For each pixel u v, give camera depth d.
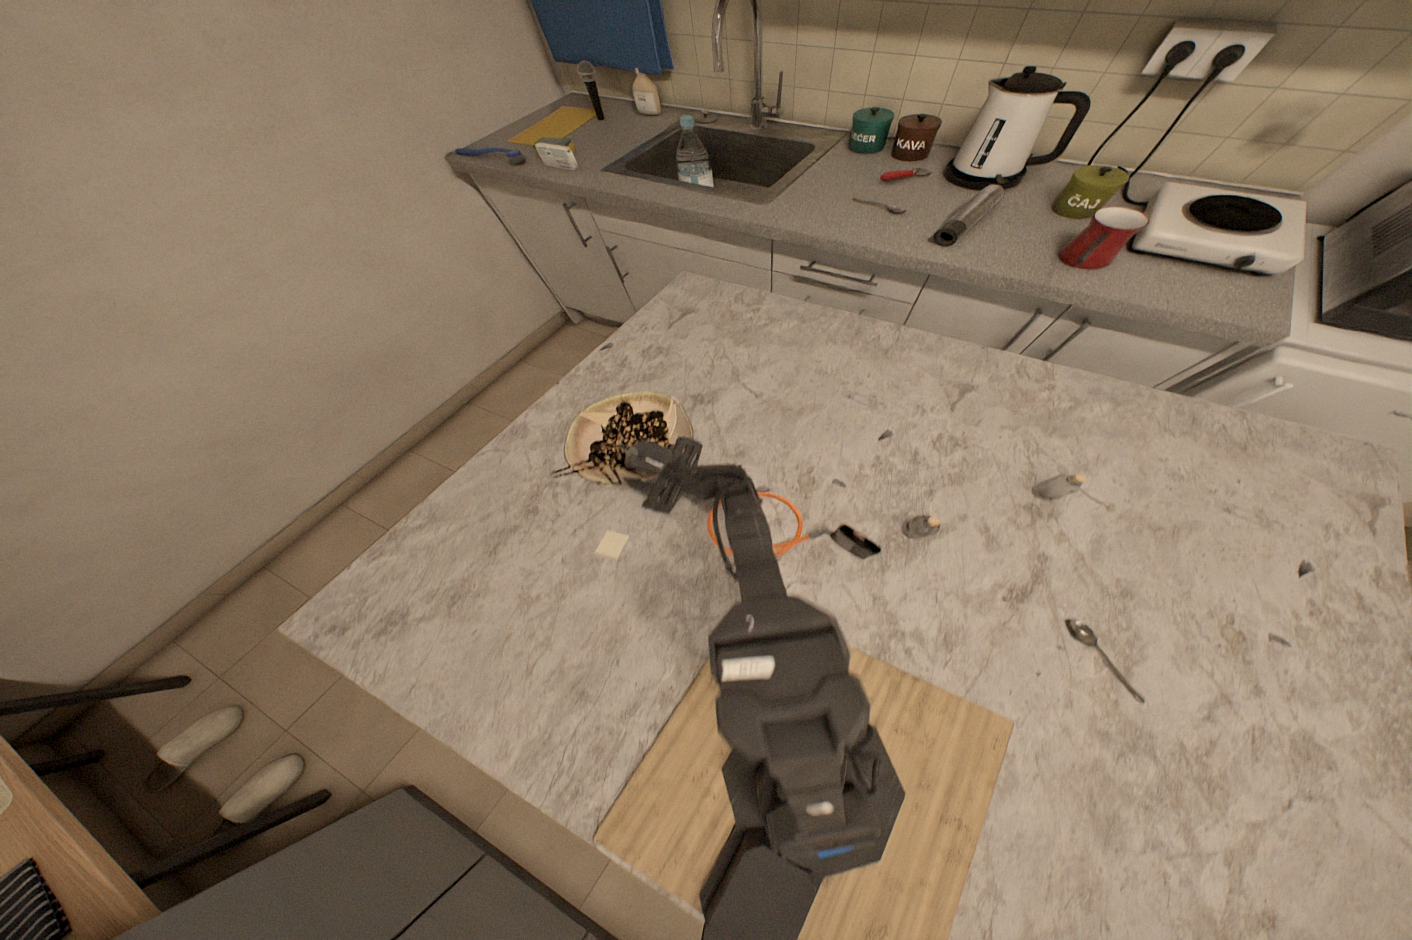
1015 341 1.055
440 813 1.104
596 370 0.948
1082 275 0.855
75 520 1.072
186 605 1.379
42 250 0.838
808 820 0.363
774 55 1.132
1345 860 0.488
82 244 0.872
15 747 1.203
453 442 1.753
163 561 1.267
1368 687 0.572
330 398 1.409
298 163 1.064
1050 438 0.798
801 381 0.901
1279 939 0.459
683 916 0.998
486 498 0.792
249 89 0.942
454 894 0.898
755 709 0.278
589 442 0.815
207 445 1.209
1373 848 0.492
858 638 0.635
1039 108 0.876
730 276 1.279
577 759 0.575
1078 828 0.513
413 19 1.098
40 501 1.007
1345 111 0.824
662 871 0.503
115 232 0.897
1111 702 0.578
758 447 0.820
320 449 1.468
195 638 1.391
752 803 0.525
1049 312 0.941
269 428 1.312
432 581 0.715
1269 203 0.854
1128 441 0.786
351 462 1.584
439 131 1.270
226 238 1.031
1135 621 0.628
